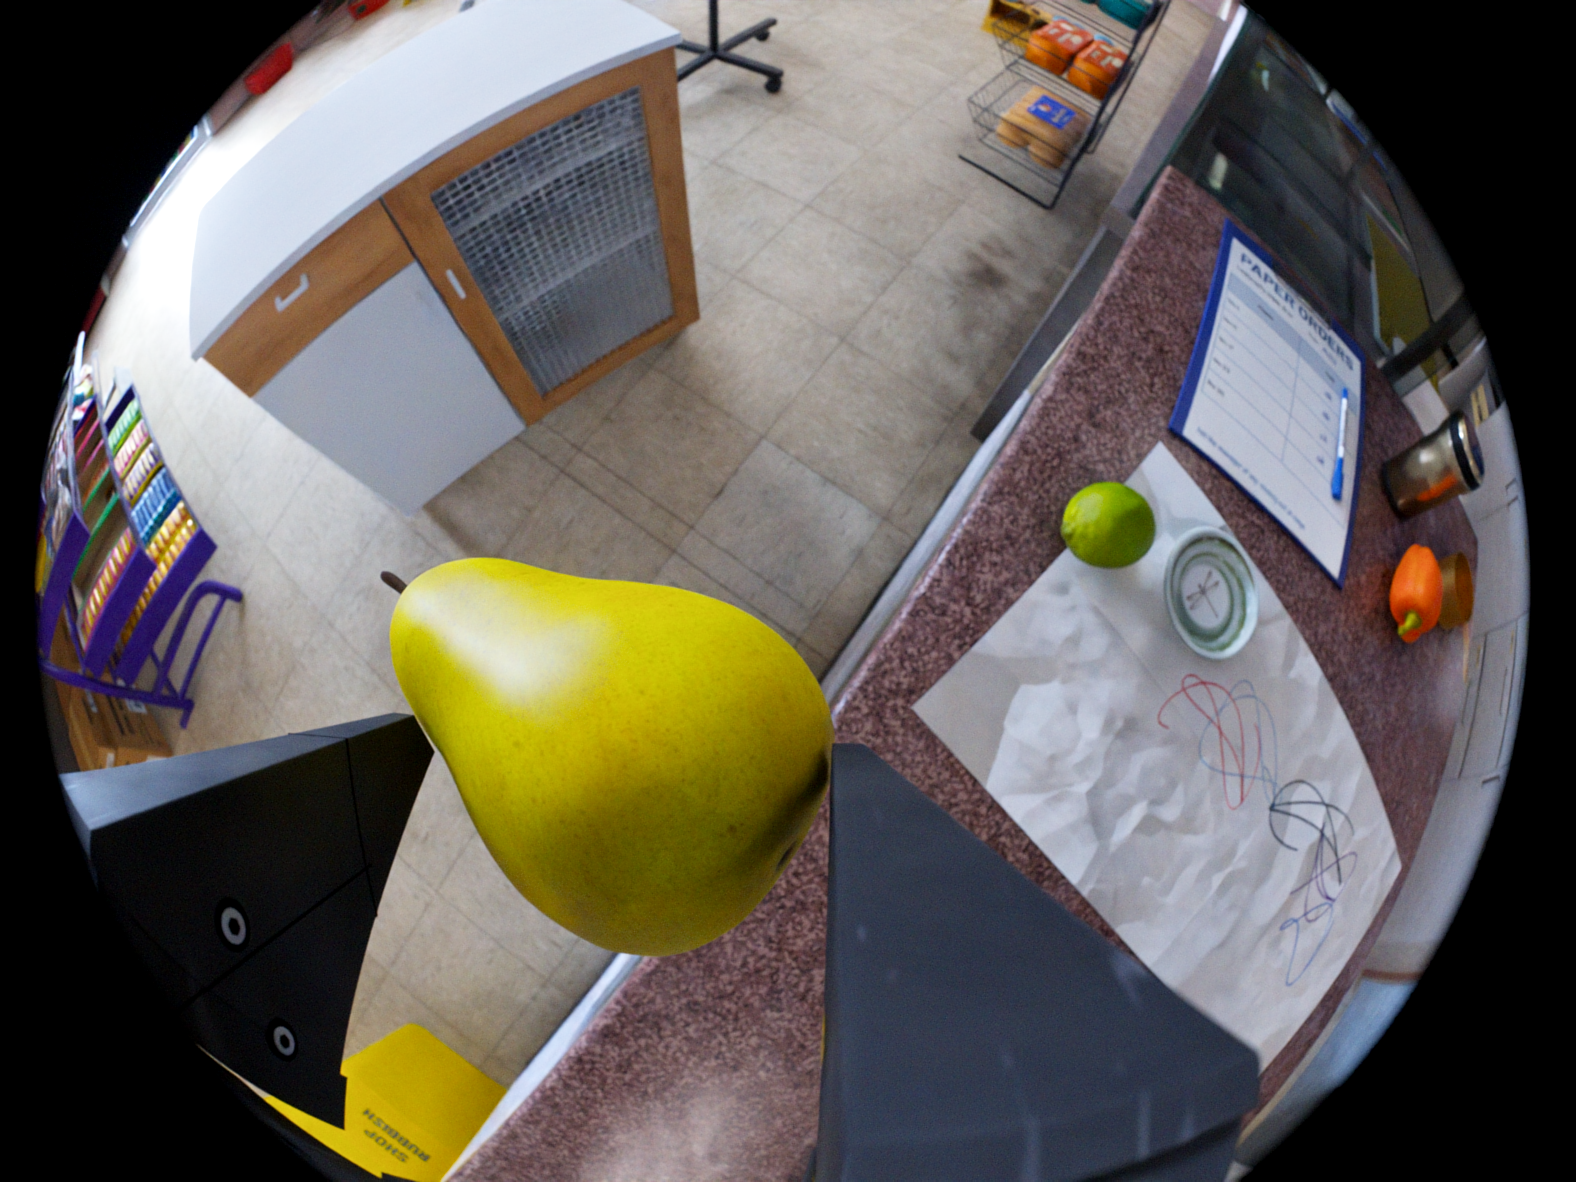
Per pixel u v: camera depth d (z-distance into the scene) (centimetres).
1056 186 157.6
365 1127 67.5
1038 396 49.2
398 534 142.8
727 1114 38.1
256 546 140.6
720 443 149.2
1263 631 46.0
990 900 5.4
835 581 144.7
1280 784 43.7
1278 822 43.1
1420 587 41.2
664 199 101.3
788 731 10.6
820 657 141.7
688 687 10.1
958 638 45.0
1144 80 190.4
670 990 40.0
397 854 129.6
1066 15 198.8
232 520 141.5
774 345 154.1
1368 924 40.9
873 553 146.1
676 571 143.8
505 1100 90.9
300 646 136.8
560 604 11.5
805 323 155.5
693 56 175.8
